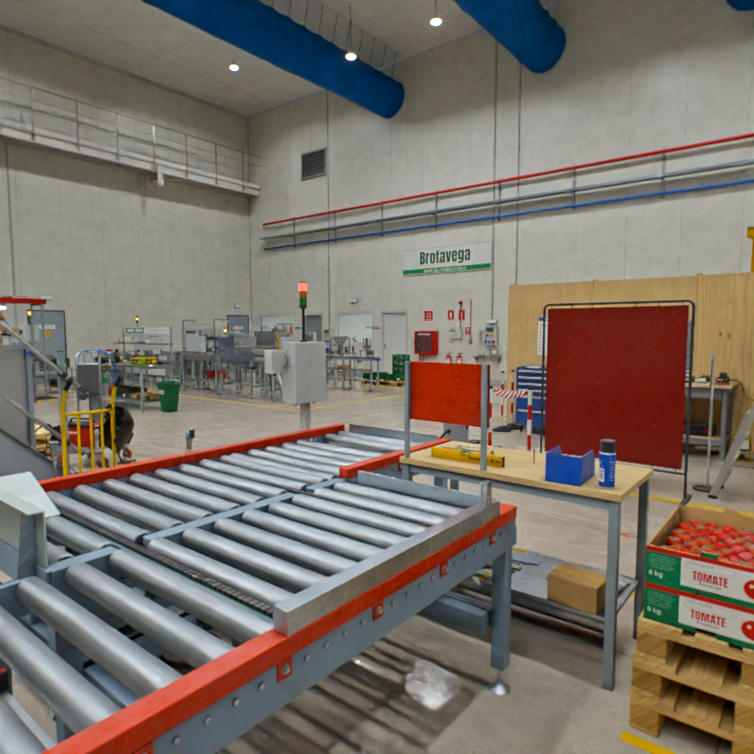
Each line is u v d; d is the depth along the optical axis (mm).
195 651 1343
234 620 1477
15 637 1375
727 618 1891
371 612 1550
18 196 15226
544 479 2452
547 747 1997
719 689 1901
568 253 13840
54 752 943
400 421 9203
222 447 3416
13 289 15251
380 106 16192
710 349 7004
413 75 16309
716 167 11507
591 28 13148
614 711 2185
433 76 15894
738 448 4835
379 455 3409
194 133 19305
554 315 5435
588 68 13250
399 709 2198
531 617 2903
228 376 18363
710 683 1917
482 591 3081
